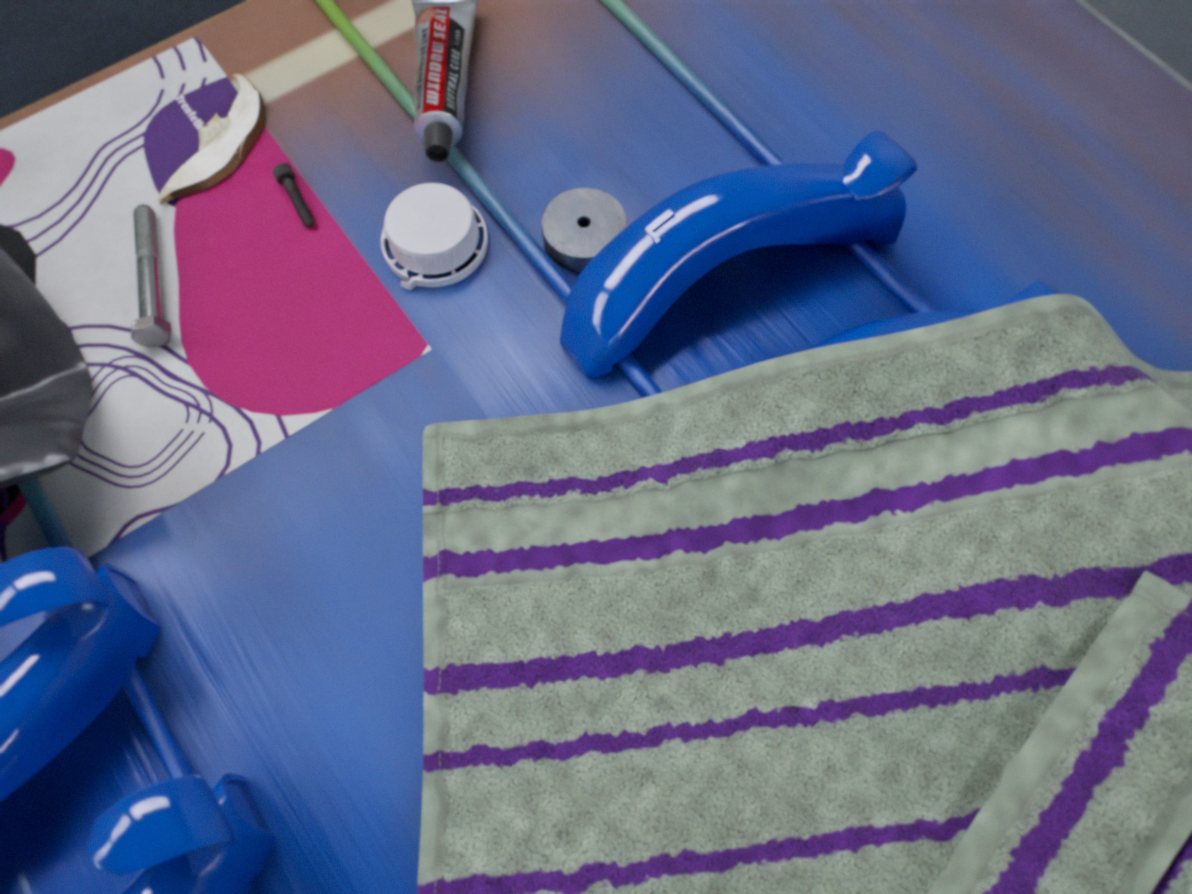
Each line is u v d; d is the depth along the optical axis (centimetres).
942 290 45.1
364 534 40.6
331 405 43.1
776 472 38.0
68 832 36.1
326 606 39.4
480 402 43.1
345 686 38.1
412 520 40.9
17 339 42.8
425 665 38.0
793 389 38.1
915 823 35.0
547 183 47.9
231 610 39.4
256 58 51.4
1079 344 36.5
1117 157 48.1
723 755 36.1
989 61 50.7
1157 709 32.9
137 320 43.1
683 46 51.4
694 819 34.8
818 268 45.7
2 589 33.5
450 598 39.1
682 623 38.6
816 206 42.5
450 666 38.0
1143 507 34.8
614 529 40.2
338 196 47.7
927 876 34.6
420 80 47.4
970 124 49.0
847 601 37.2
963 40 51.3
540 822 35.2
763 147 47.7
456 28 49.5
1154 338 44.0
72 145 49.1
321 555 40.3
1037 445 36.6
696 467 39.3
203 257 46.3
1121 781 32.3
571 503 40.7
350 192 47.8
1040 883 32.6
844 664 36.4
